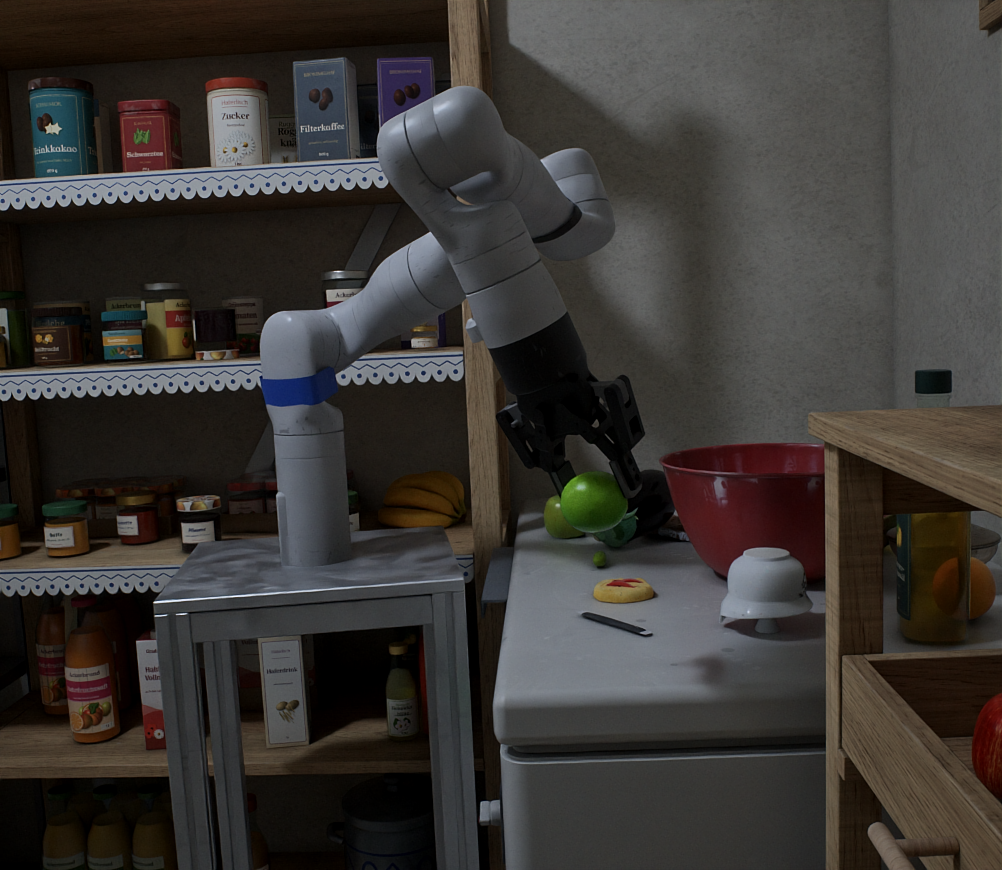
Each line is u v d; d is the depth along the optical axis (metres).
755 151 1.930
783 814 0.919
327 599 1.198
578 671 0.970
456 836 1.250
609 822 0.925
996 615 1.076
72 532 1.690
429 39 1.900
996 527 1.527
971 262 1.578
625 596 1.195
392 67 1.623
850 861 0.795
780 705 0.908
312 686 1.881
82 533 1.709
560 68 1.926
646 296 1.966
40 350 1.668
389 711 1.713
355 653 2.060
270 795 2.099
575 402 0.858
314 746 1.714
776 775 0.915
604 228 1.076
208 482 2.033
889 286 1.948
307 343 1.277
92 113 1.670
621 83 1.925
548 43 1.922
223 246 1.983
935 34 1.673
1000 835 0.498
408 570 1.272
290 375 1.287
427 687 1.532
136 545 1.776
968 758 0.723
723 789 0.918
